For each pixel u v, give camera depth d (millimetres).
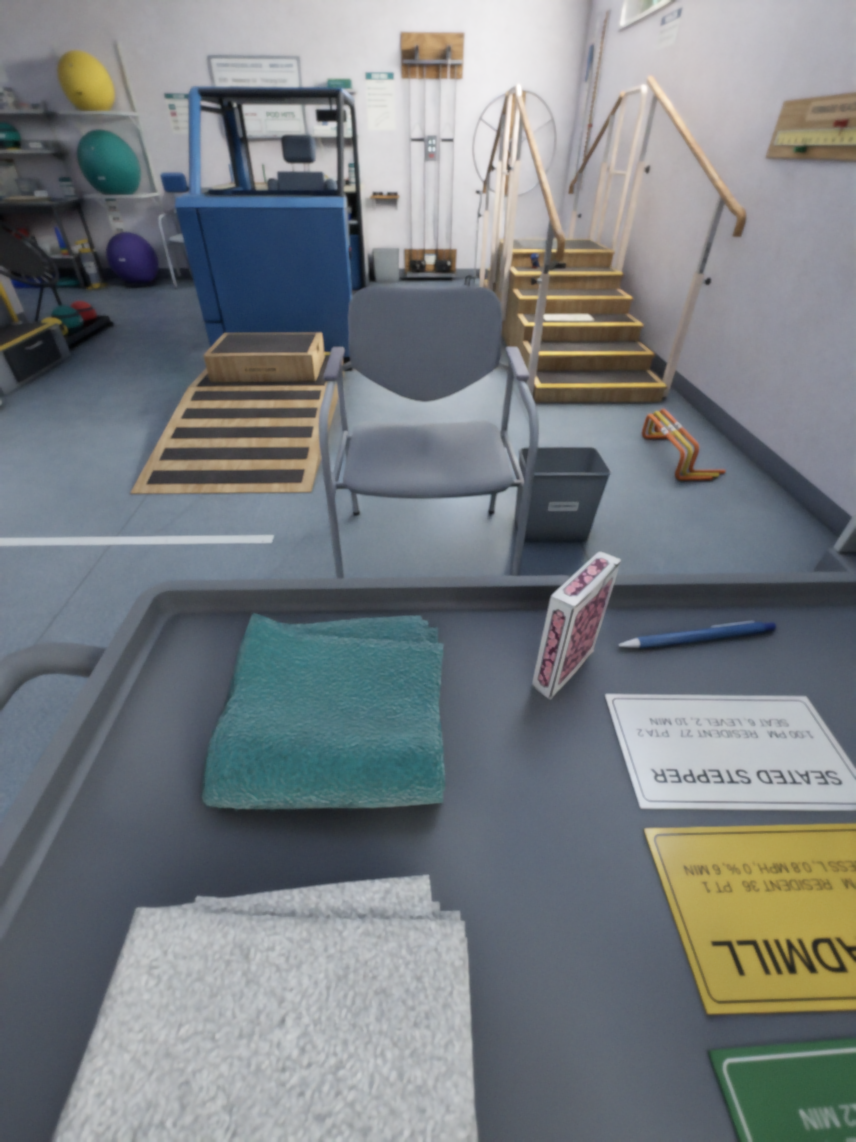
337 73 4970
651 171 3596
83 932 268
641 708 375
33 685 1468
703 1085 225
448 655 415
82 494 2274
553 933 268
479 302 1597
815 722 366
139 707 375
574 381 3119
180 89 5013
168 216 5654
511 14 4751
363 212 5376
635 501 2251
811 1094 222
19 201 5119
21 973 254
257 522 2111
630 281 3961
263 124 5182
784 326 2333
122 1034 200
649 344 3658
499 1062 230
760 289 2490
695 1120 217
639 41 3757
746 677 399
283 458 2450
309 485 2322
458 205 5657
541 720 368
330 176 5468
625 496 2283
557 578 456
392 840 304
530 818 314
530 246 3948
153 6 4662
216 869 291
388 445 1643
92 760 342
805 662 411
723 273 2783
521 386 1506
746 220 2587
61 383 3334
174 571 1865
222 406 2753
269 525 2095
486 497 2270
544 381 3116
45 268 3929
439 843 303
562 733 360
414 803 307
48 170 5378
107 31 4754
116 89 5002
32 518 2126
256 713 335
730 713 372
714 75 2842
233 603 453
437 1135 181
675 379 3295
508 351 1660
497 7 4720
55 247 5473
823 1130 214
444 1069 194
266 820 313
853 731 362
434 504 2224
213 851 299
